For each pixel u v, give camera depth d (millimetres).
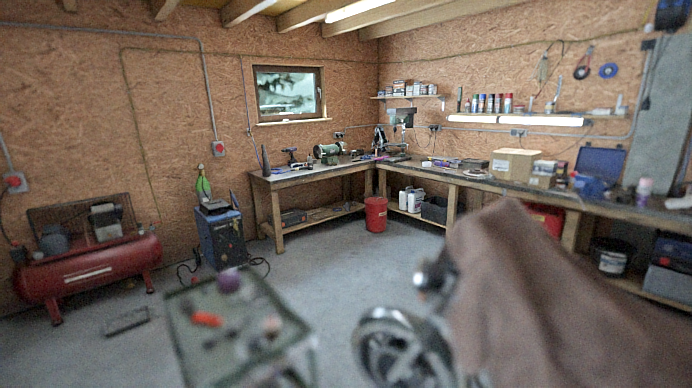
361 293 2776
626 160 2627
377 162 4084
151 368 2067
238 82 3407
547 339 978
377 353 1649
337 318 2472
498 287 911
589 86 2717
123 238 2710
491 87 3375
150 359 2141
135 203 3047
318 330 2351
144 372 2038
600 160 2736
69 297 2877
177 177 3231
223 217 2822
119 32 2683
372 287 2857
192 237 3455
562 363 1006
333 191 4567
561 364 1001
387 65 4452
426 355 1493
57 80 2527
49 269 2426
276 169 3739
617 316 1070
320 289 2857
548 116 2836
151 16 2815
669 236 2217
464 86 3614
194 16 3021
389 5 2996
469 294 965
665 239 2183
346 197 4661
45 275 2403
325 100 4148
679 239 2169
